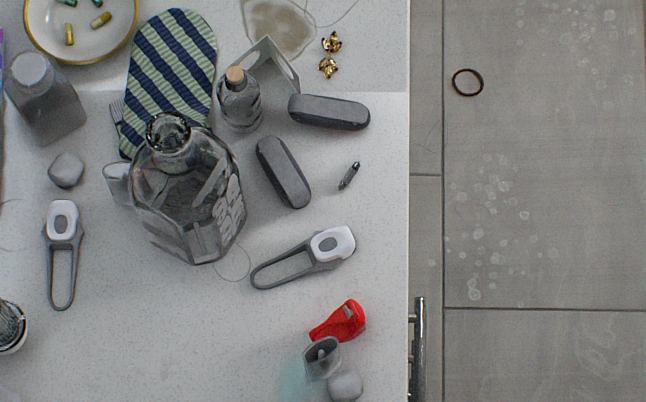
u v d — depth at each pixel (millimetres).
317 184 1596
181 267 1574
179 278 1570
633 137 2561
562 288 2490
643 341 2463
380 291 1562
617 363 2454
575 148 2557
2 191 1601
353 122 1593
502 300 2487
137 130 1595
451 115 2579
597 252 2506
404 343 1546
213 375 1541
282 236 1581
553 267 2501
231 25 1649
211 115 1620
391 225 1581
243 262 1574
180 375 1542
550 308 2482
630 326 2470
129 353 1549
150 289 1568
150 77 1626
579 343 2464
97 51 1633
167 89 1619
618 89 2585
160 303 1563
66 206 1571
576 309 2481
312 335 1522
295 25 1646
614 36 2613
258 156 1590
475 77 2597
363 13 1649
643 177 2541
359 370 1539
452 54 2610
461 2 2637
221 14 1652
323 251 1555
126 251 1580
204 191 1443
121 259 1577
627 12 2625
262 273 1570
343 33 1643
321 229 1582
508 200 2535
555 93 2586
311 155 1605
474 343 2468
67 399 1537
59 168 1577
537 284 2493
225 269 1572
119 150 1596
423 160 2557
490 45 2613
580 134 2564
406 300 1559
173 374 1542
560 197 2534
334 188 1594
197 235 1489
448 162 2556
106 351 1550
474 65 2604
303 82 1628
